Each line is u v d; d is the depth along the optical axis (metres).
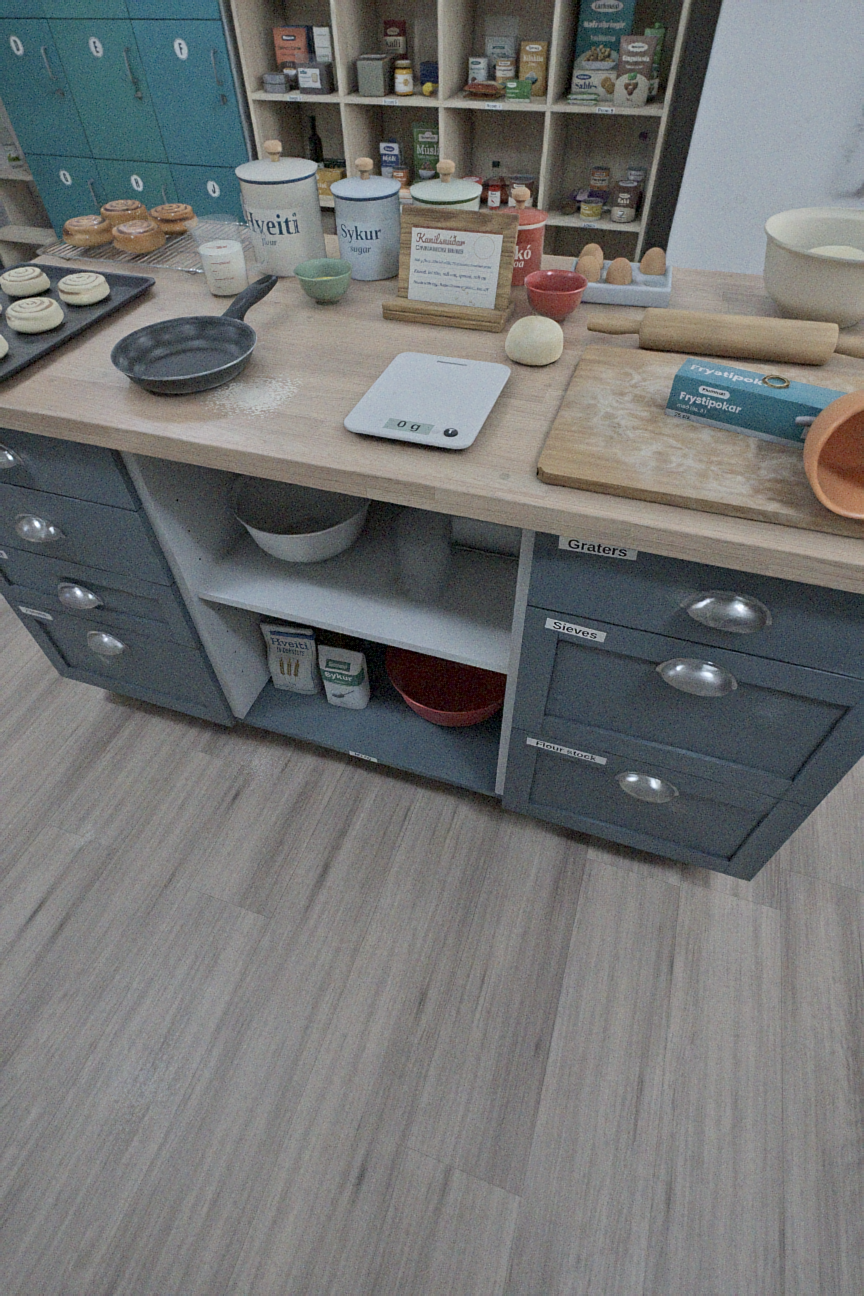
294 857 1.388
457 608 1.124
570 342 0.989
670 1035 1.154
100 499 1.015
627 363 0.901
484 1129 1.071
